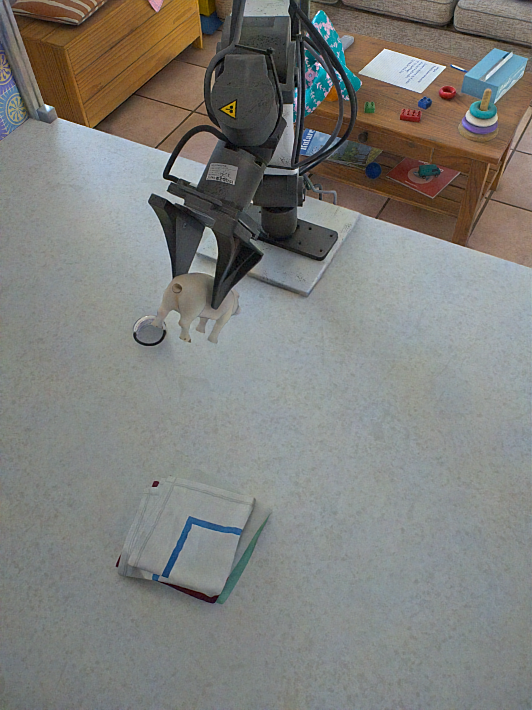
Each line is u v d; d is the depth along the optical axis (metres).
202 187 0.646
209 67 0.594
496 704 0.695
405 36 2.782
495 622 0.744
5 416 0.944
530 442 0.881
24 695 0.721
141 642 0.749
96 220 1.194
